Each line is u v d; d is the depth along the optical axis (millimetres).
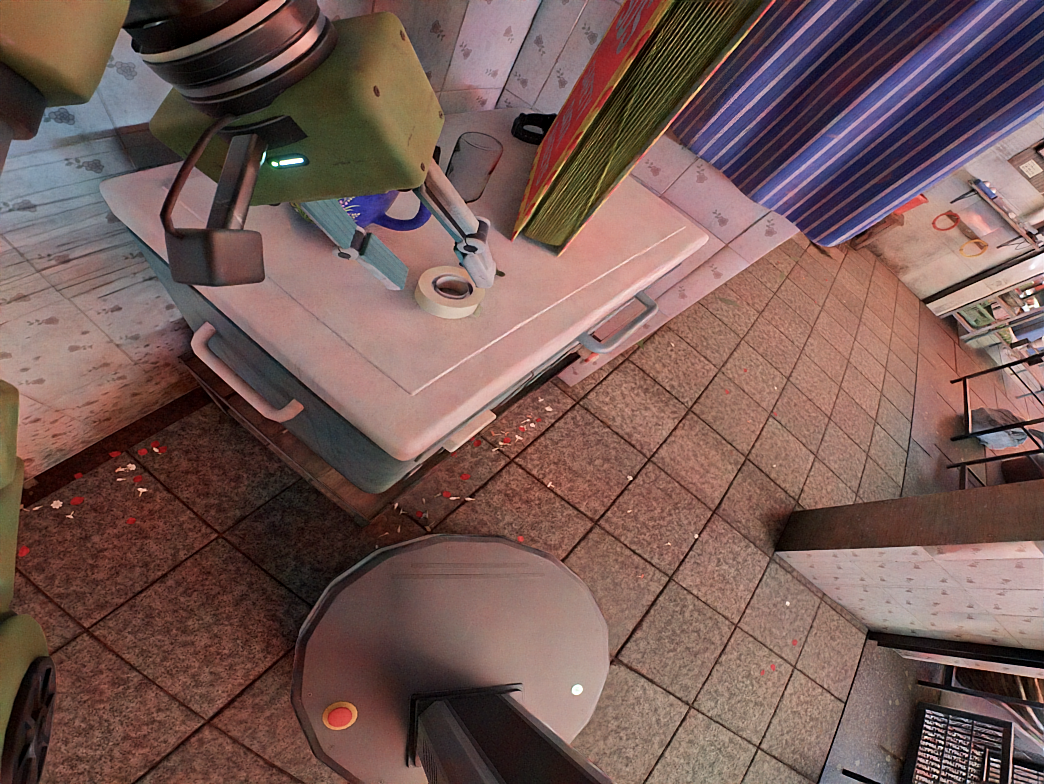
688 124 543
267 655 701
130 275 502
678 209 689
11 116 70
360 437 340
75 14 66
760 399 1597
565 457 1151
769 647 1120
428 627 620
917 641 1154
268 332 292
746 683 1039
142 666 616
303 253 326
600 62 332
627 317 945
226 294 291
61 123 302
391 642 590
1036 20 297
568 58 581
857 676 1191
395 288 317
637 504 1171
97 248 433
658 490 1219
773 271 2169
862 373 2074
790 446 1548
